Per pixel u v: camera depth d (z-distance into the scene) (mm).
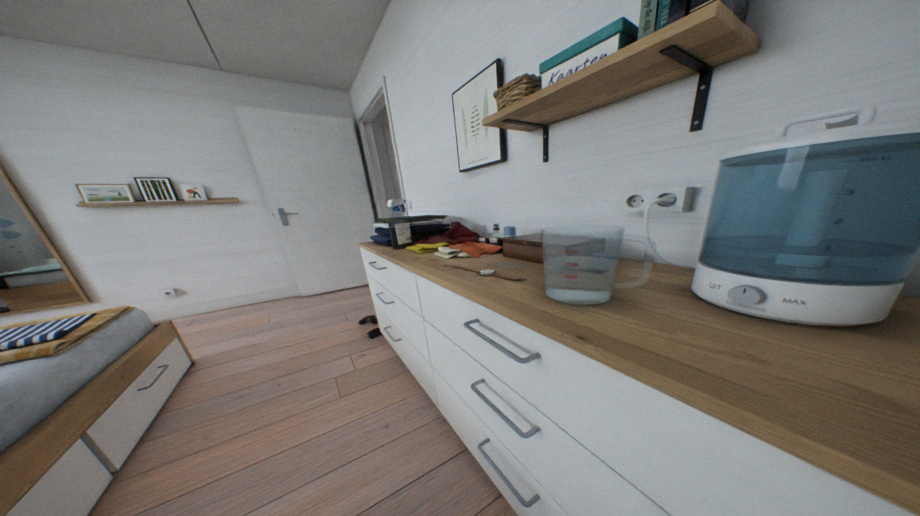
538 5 757
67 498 695
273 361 1478
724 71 496
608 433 326
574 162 795
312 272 2558
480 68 1011
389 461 854
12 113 1602
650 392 266
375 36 1696
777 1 428
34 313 1829
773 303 326
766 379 235
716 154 535
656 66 488
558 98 616
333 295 2600
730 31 394
